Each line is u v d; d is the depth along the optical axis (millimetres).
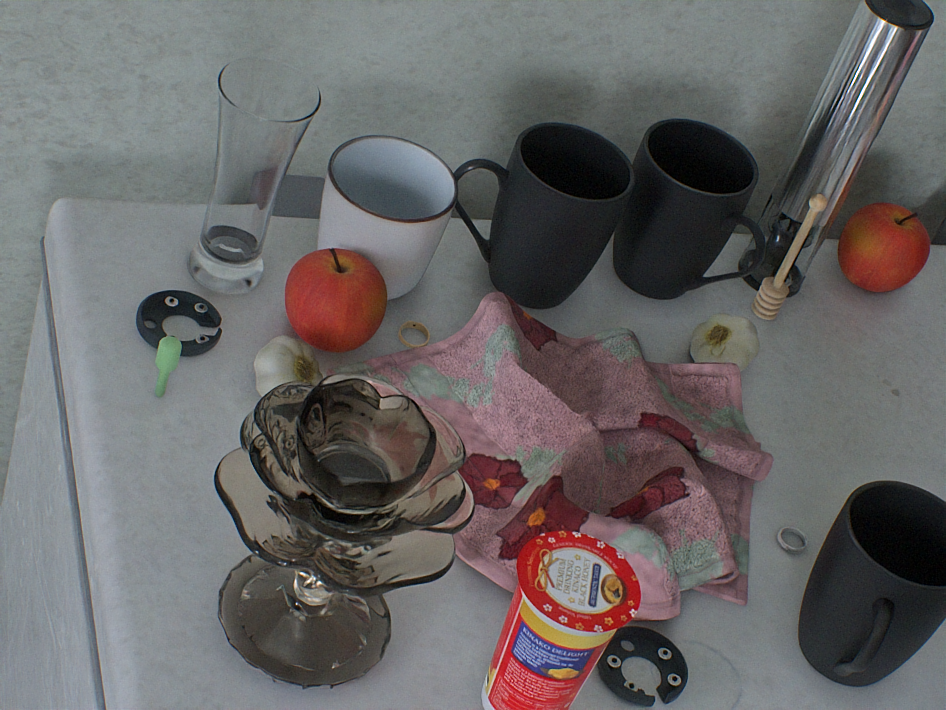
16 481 1504
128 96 1469
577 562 1126
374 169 1409
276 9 1446
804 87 1615
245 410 1298
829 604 1226
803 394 1459
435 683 1182
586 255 1404
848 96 1414
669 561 1255
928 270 1611
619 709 1205
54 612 1328
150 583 1178
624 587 1122
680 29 1544
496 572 1232
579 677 1136
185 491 1236
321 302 1312
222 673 1146
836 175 1455
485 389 1350
